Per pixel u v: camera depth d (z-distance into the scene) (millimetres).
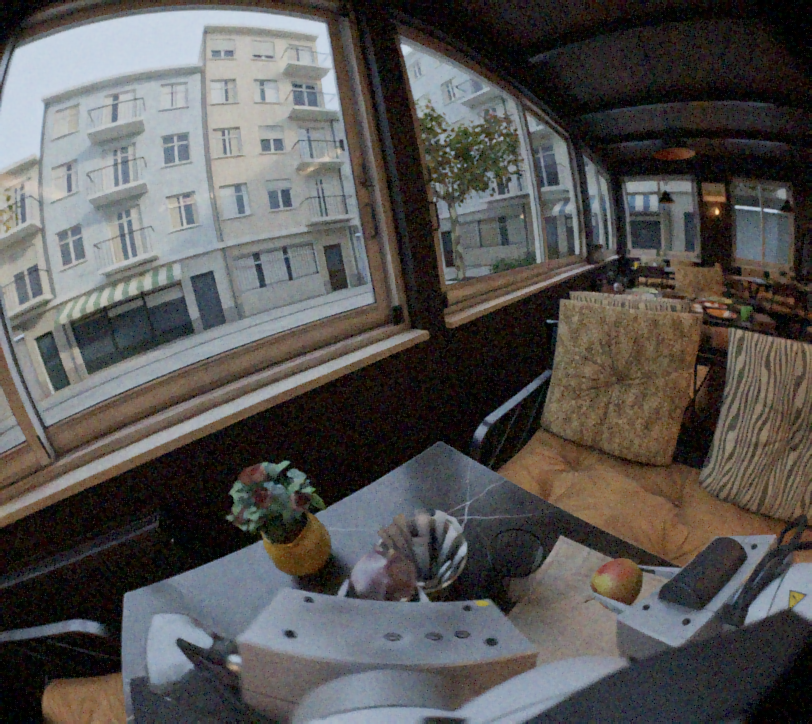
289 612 106
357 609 123
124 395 540
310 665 71
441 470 529
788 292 1129
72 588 258
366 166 885
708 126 1288
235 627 246
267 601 294
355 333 1011
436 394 1167
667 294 1269
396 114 789
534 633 209
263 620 92
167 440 532
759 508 268
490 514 405
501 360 1472
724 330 555
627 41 724
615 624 177
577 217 2417
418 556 286
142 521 448
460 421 1321
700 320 520
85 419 465
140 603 241
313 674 69
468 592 287
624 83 1231
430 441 1202
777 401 284
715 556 85
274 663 69
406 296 1050
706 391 686
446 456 565
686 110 1222
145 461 494
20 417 302
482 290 1359
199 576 321
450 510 431
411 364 1045
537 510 386
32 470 317
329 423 864
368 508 464
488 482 473
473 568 321
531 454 830
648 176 3067
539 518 371
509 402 903
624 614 109
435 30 794
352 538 404
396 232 964
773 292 1310
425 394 1123
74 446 439
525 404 1810
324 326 909
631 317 674
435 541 338
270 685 64
